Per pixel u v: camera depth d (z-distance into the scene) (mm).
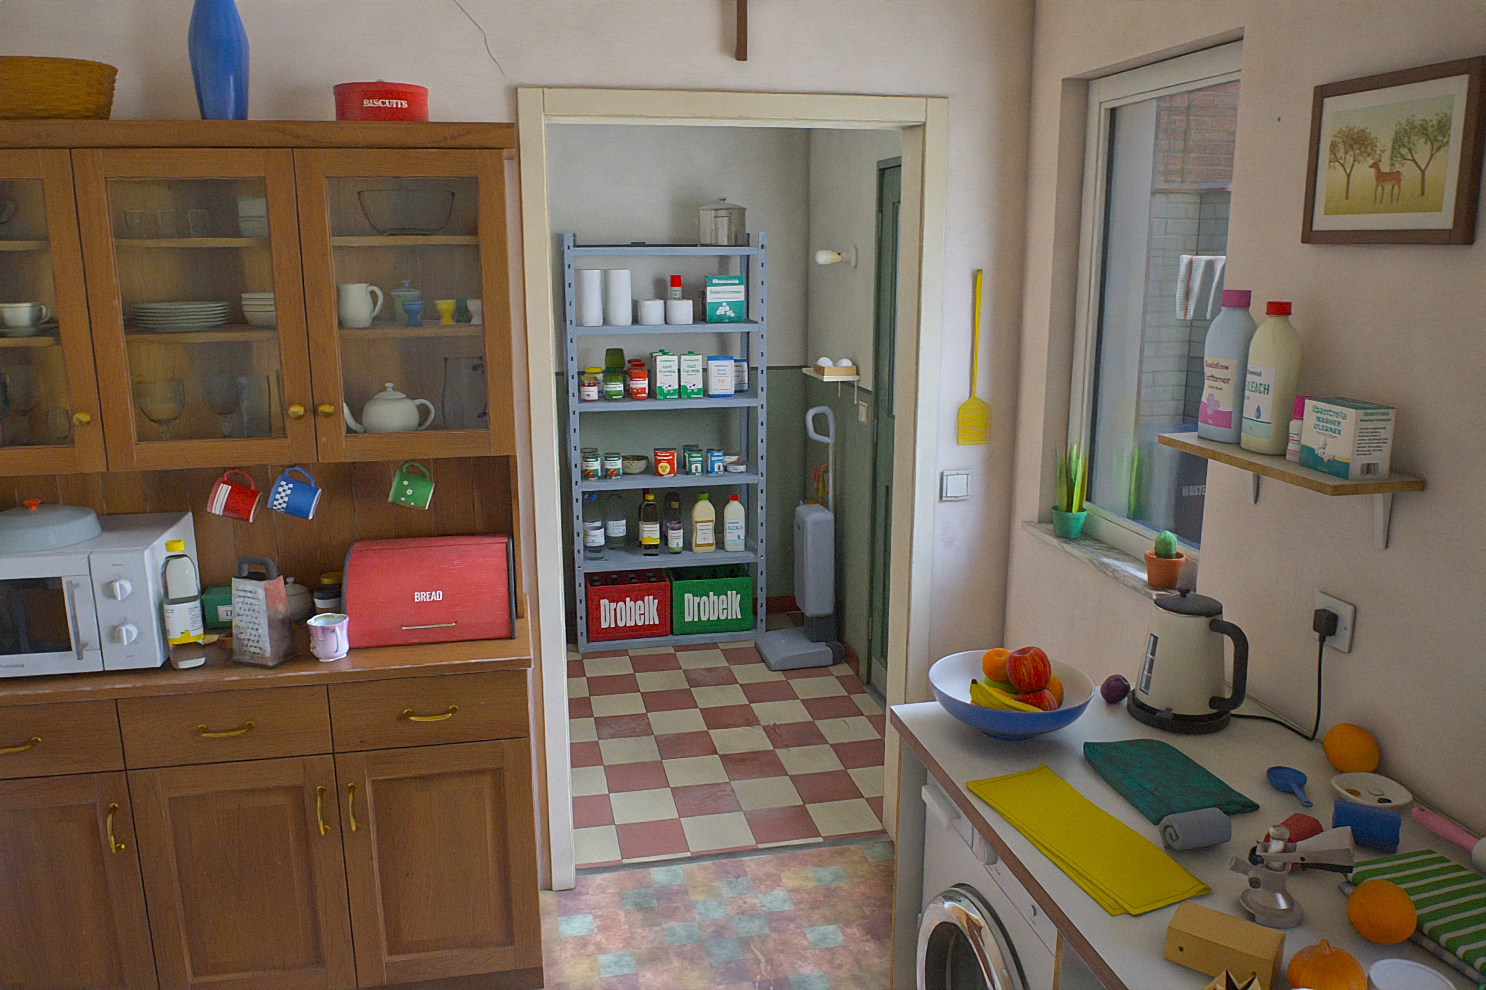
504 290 2348
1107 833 1591
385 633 2434
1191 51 2269
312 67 2466
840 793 3556
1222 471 2131
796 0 2652
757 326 4641
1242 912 1402
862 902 2959
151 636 2266
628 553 4889
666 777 3668
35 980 2327
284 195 2218
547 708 2896
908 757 2065
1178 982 1269
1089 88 2671
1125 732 1933
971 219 2860
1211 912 1319
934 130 2777
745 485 5145
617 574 5050
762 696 4327
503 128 2256
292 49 2449
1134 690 2034
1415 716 1682
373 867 2428
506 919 2530
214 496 2374
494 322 2358
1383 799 1672
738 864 3147
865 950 2755
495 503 2742
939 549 3043
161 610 2309
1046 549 2866
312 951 2447
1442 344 1601
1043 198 2788
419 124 2219
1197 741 1894
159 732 2268
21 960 2311
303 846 2392
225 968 2414
